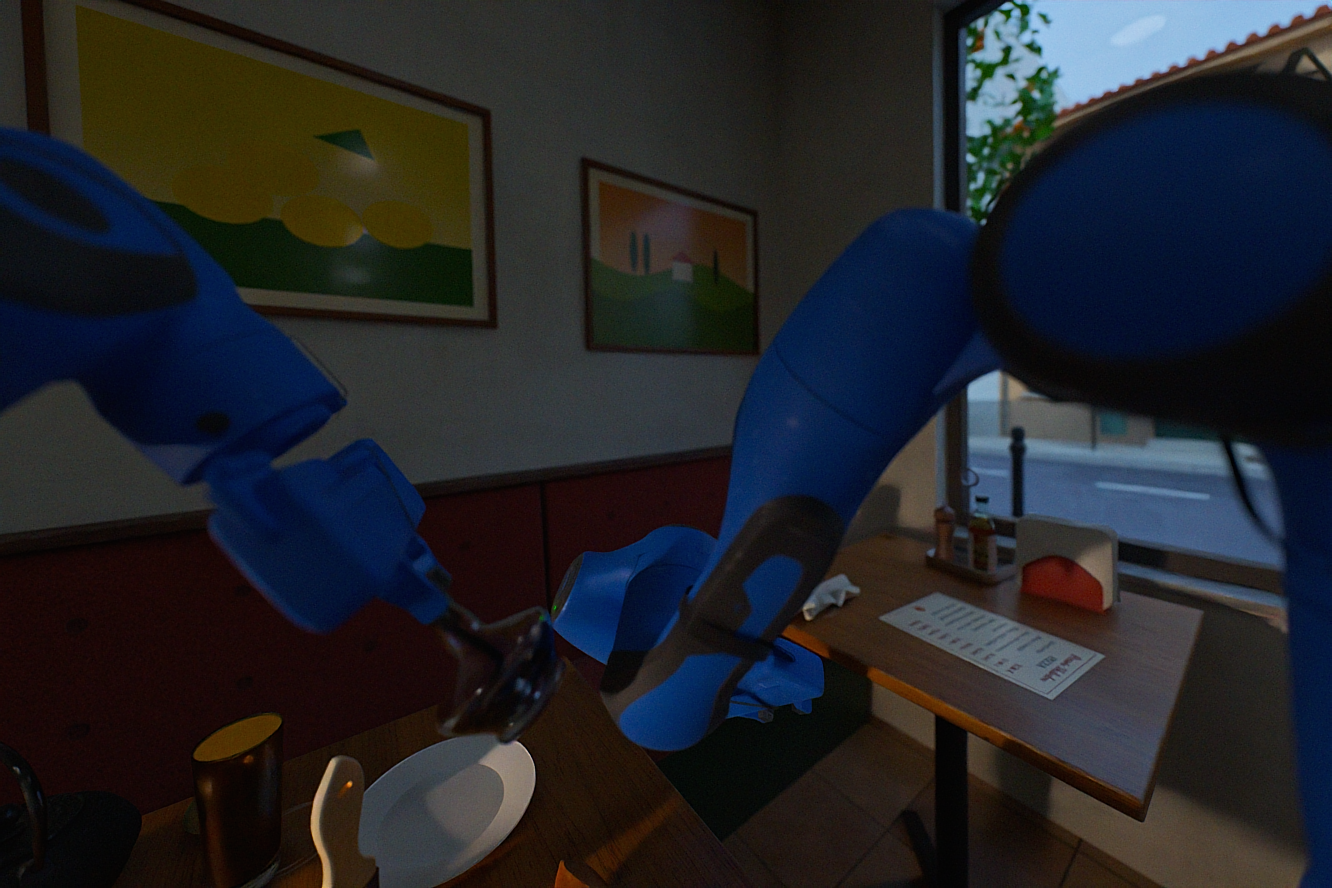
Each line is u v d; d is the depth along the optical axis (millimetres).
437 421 1206
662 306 1629
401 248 1151
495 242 1291
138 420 227
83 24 846
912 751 1540
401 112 1148
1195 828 1068
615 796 543
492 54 1282
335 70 1069
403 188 1152
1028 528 1043
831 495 273
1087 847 1211
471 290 1250
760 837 1256
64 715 785
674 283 1660
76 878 397
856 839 1245
